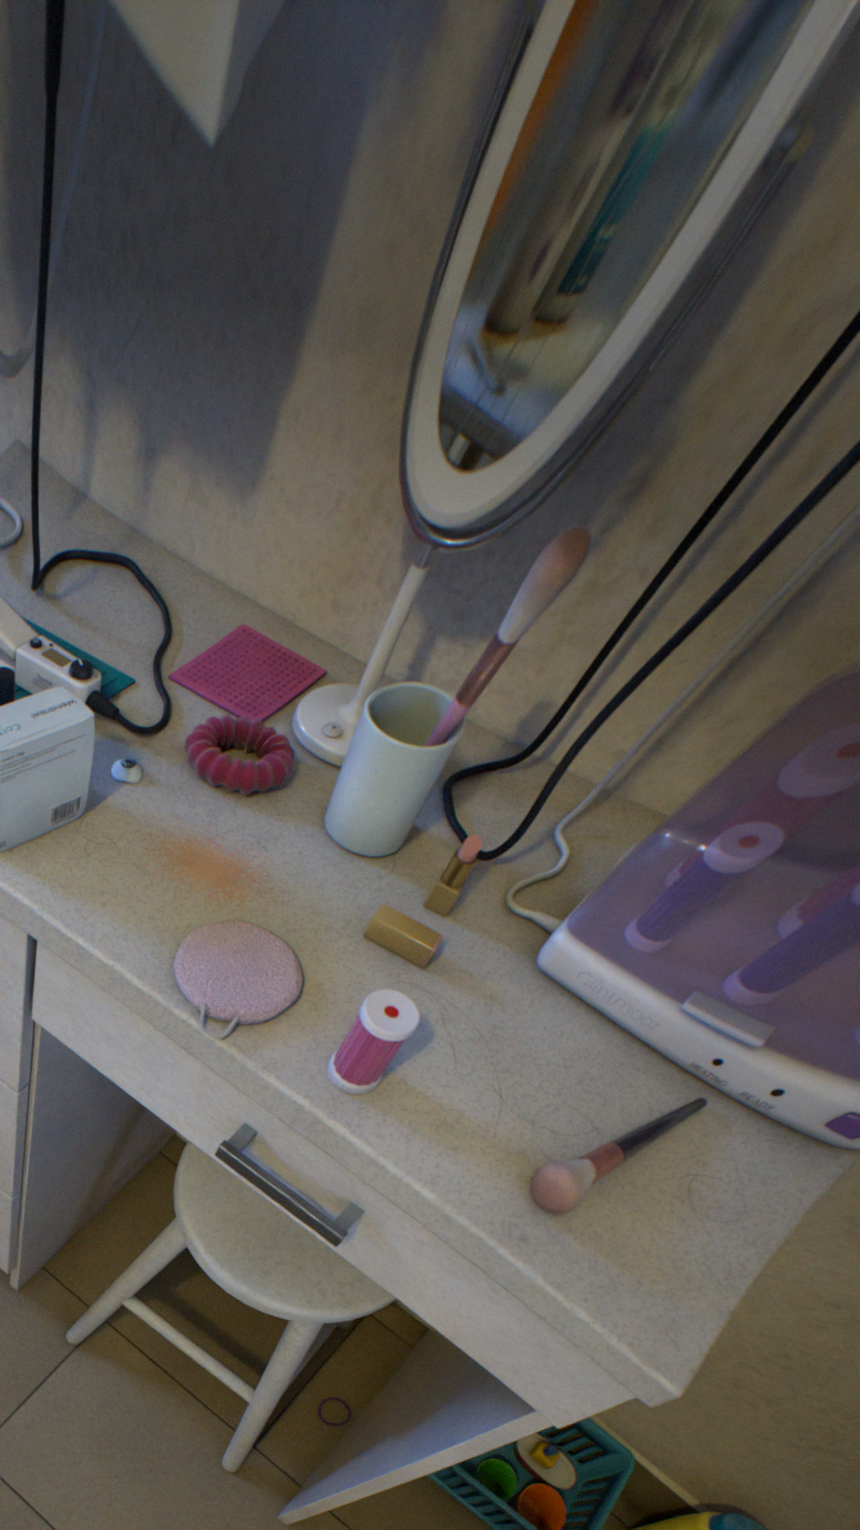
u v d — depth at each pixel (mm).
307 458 681
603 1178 540
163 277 705
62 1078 895
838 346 529
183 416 723
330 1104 555
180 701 697
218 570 759
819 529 581
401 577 676
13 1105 872
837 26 478
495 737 690
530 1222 528
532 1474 1256
